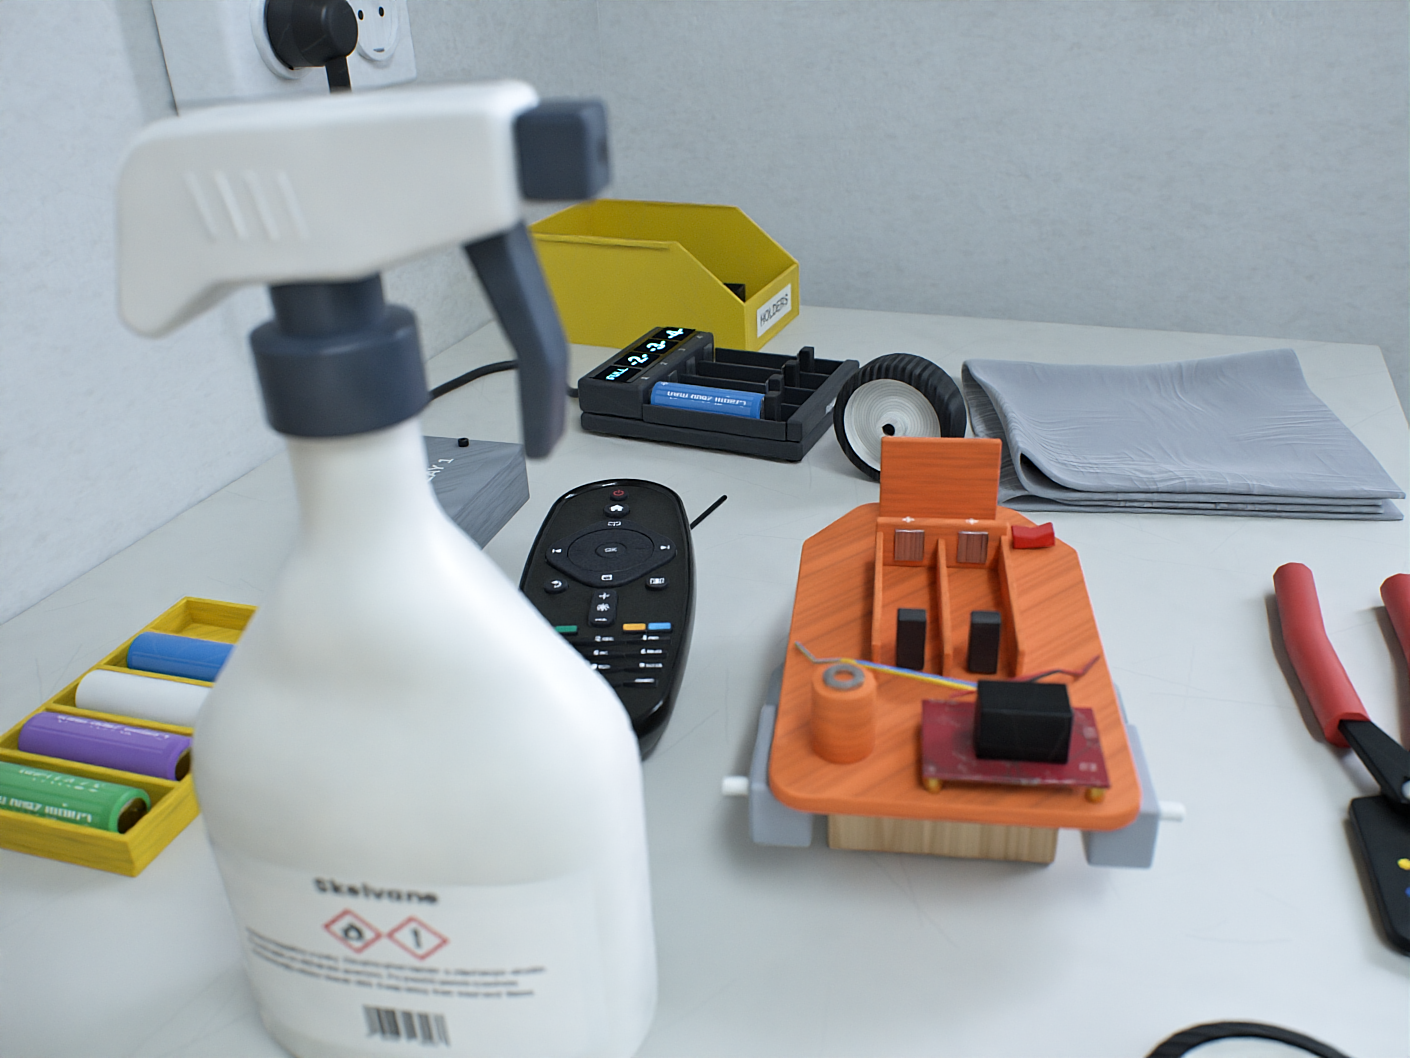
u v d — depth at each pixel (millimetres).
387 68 658
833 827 372
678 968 337
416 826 260
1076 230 927
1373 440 633
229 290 241
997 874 365
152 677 451
